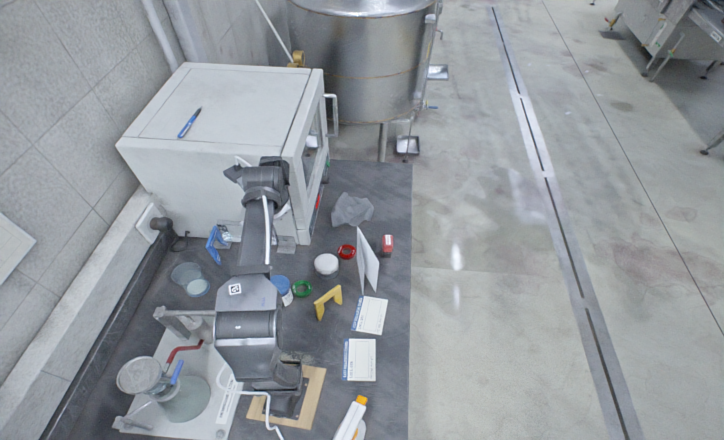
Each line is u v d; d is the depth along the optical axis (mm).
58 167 743
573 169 2667
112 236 875
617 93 3322
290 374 707
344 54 1685
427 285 2042
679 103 3231
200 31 1235
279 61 2118
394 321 983
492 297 2000
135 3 918
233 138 857
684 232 2306
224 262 1095
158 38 990
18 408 642
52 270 750
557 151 2794
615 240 2259
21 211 674
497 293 2016
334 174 1343
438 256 2167
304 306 1007
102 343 880
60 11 716
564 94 3301
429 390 1691
